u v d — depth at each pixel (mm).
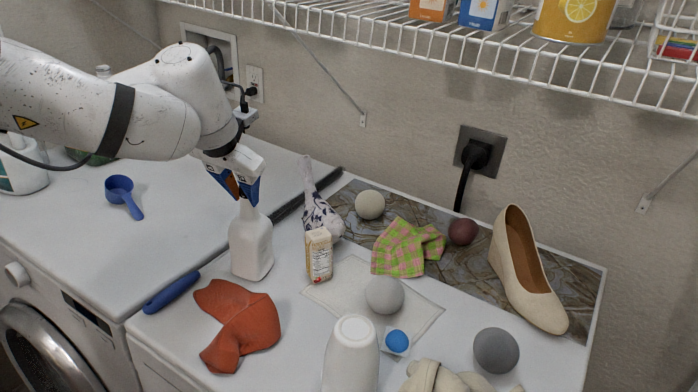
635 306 1079
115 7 1440
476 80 1055
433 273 902
